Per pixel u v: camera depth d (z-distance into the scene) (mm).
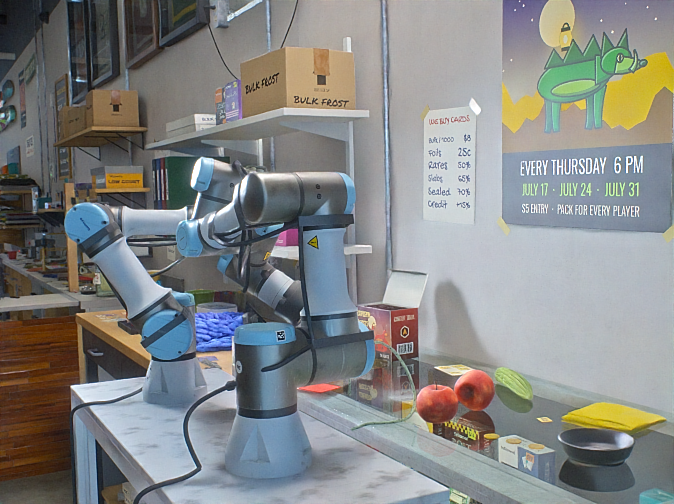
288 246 2365
